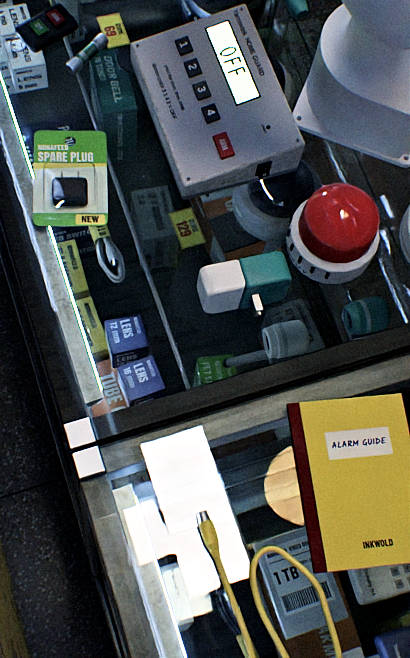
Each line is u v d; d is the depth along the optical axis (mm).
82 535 1403
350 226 827
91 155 916
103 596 1361
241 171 890
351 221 828
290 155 894
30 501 1732
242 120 898
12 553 1695
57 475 1754
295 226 869
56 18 957
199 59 924
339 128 932
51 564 1694
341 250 836
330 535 794
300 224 858
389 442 829
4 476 1745
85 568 1696
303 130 949
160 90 916
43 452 1768
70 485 1417
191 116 904
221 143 889
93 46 950
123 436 824
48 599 1671
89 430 813
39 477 1750
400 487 815
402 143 915
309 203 846
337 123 928
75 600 1674
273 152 884
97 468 802
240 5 940
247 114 900
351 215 830
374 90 882
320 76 909
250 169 893
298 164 918
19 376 1820
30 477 1749
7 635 1643
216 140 890
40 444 1773
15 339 1848
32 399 1805
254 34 927
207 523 781
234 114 901
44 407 1482
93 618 1665
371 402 842
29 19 957
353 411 837
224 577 769
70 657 1638
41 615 1660
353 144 942
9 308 1871
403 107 878
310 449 821
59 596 1674
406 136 904
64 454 1431
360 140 934
